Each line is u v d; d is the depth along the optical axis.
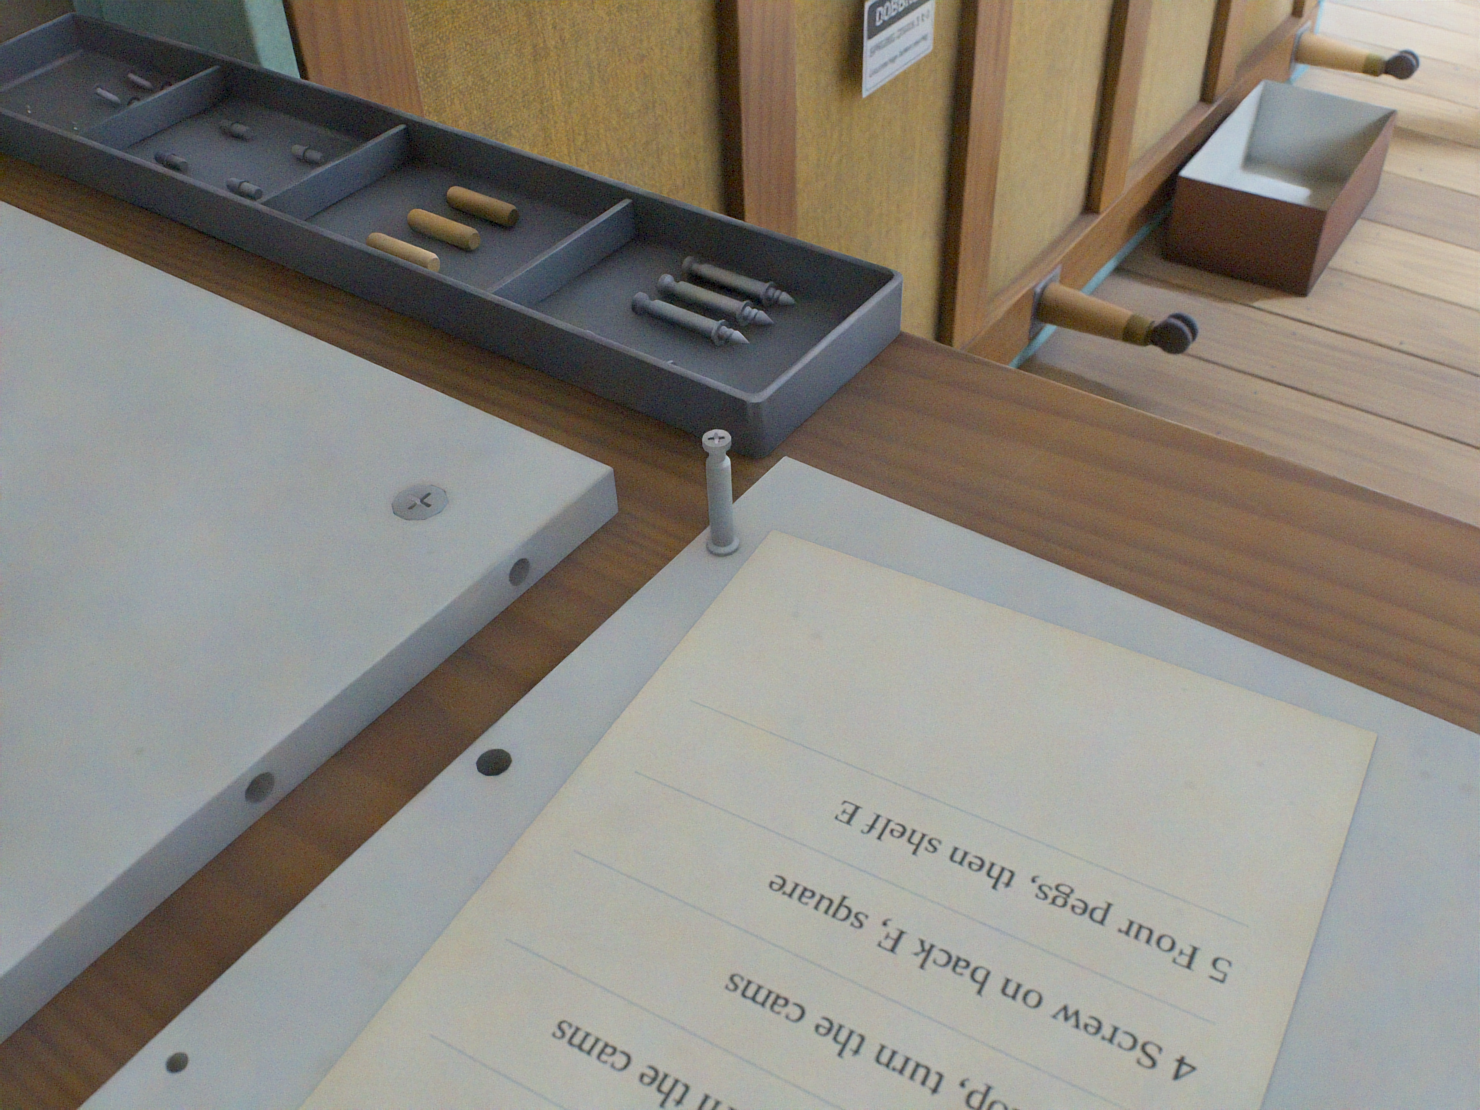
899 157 1.278
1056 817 0.295
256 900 0.306
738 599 0.346
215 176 0.552
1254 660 0.327
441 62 0.791
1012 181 1.507
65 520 0.378
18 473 0.394
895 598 0.345
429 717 0.343
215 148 0.571
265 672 0.334
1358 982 0.265
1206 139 1.937
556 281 0.478
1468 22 2.391
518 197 0.531
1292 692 0.319
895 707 0.319
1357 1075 0.251
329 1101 0.254
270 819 0.322
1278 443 1.544
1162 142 1.843
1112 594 0.345
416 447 0.397
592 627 0.365
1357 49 2.106
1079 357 1.678
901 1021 0.262
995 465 0.409
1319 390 1.614
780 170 1.083
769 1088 0.253
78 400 0.420
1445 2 2.458
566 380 0.445
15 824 0.303
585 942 0.276
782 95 1.048
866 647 0.333
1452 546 0.377
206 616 0.349
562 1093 0.254
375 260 0.468
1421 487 1.482
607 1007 0.266
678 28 0.952
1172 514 0.390
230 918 0.303
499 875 0.289
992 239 1.520
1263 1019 0.260
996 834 0.292
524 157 0.517
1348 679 0.343
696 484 0.407
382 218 0.523
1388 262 1.813
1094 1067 0.254
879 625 0.338
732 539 0.359
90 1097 0.272
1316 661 0.348
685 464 0.414
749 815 0.298
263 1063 0.260
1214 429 1.566
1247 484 0.399
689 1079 0.255
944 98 1.308
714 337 0.449
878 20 1.121
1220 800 0.297
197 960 0.295
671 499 0.402
